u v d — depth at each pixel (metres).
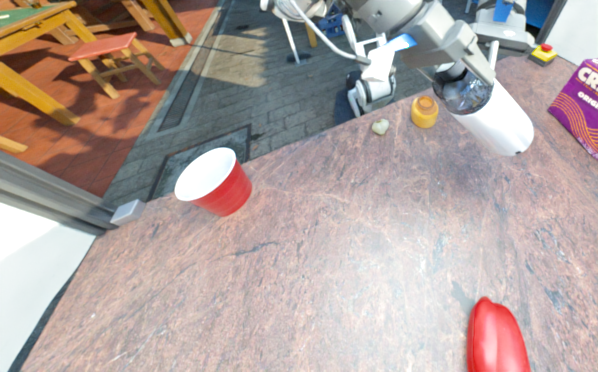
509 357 0.229
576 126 0.519
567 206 0.405
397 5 0.208
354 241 0.362
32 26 1.406
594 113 0.480
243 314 0.295
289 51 2.295
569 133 0.545
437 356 0.266
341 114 1.342
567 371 0.257
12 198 0.280
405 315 0.294
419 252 0.350
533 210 0.400
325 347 0.272
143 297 0.309
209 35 2.620
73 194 0.330
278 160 0.486
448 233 0.371
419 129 0.557
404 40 0.229
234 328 0.285
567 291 0.312
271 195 0.423
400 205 0.408
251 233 0.372
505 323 0.252
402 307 0.300
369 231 0.374
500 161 0.482
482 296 0.308
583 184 0.439
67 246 0.331
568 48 0.822
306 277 0.326
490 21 0.361
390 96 1.047
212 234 0.371
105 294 0.311
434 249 0.353
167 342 0.276
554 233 0.370
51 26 1.515
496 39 0.345
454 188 0.433
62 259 0.322
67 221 0.330
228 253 0.349
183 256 0.346
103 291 0.314
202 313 0.296
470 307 0.300
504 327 0.249
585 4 0.741
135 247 0.356
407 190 0.431
